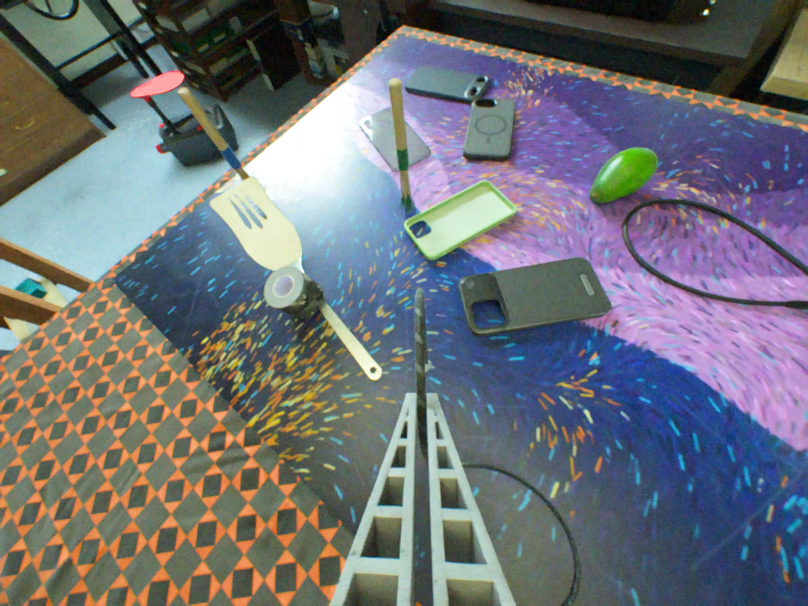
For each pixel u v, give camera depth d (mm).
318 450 335
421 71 621
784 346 324
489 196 463
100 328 446
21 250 1273
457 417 332
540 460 305
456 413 334
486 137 507
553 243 415
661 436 302
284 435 346
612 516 279
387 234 456
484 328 359
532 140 507
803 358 317
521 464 306
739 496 275
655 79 749
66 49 2433
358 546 64
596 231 415
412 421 103
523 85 575
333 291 423
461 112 562
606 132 495
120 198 1878
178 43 2034
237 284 449
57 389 410
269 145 591
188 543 312
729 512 271
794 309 340
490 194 464
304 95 2139
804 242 373
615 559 266
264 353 394
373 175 516
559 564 269
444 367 358
